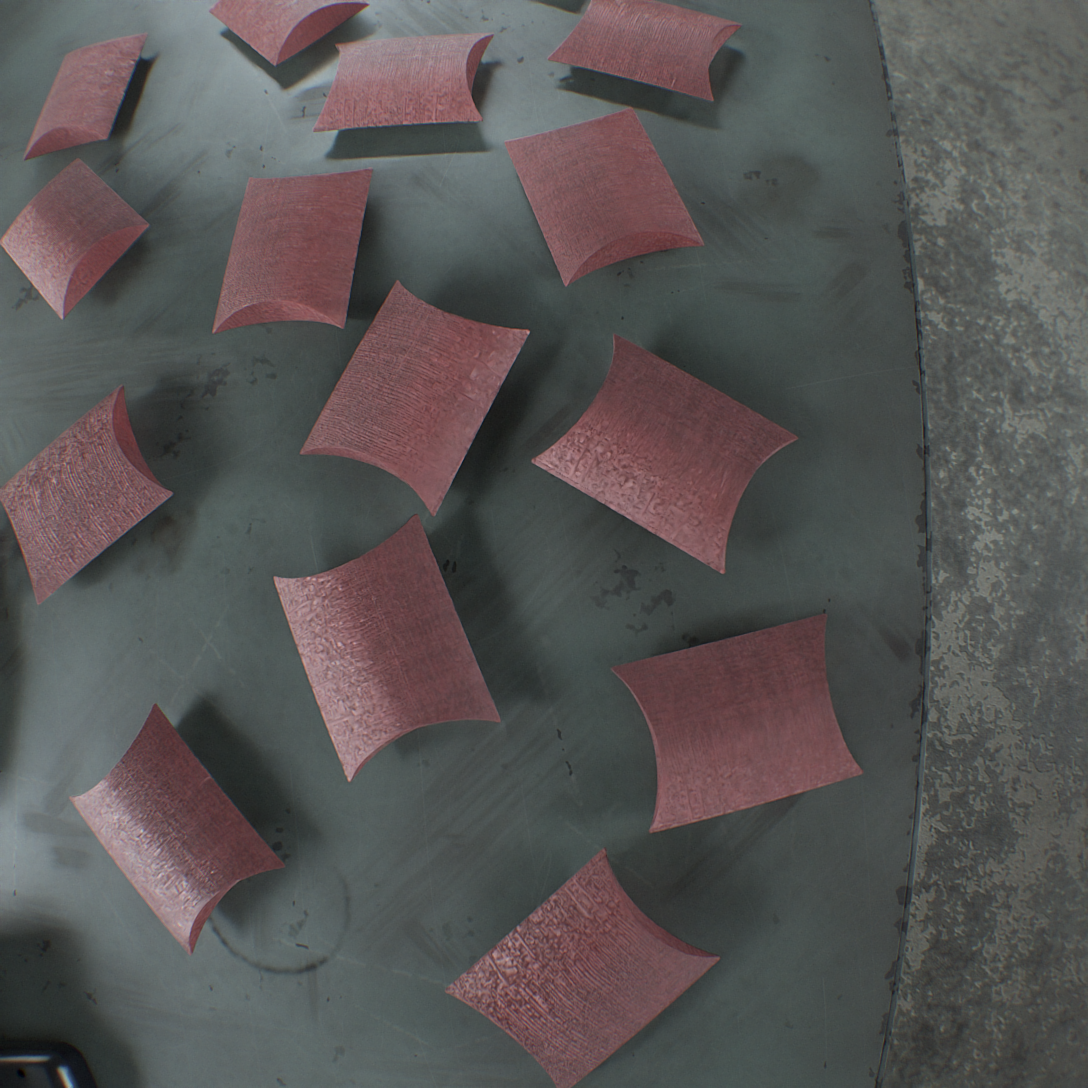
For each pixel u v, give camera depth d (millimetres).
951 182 559
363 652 288
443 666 292
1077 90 584
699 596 314
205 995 284
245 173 354
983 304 538
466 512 321
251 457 326
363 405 308
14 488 307
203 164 356
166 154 359
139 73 372
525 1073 279
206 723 306
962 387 526
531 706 307
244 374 333
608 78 362
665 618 313
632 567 316
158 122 364
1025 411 522
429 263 342
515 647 311
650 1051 280
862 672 308
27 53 383
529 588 315
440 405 308
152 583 317
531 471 324
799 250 342
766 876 294
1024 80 584
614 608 313
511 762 303
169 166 357
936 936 457
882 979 284
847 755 285
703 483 300
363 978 287
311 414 329
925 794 475
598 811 299
